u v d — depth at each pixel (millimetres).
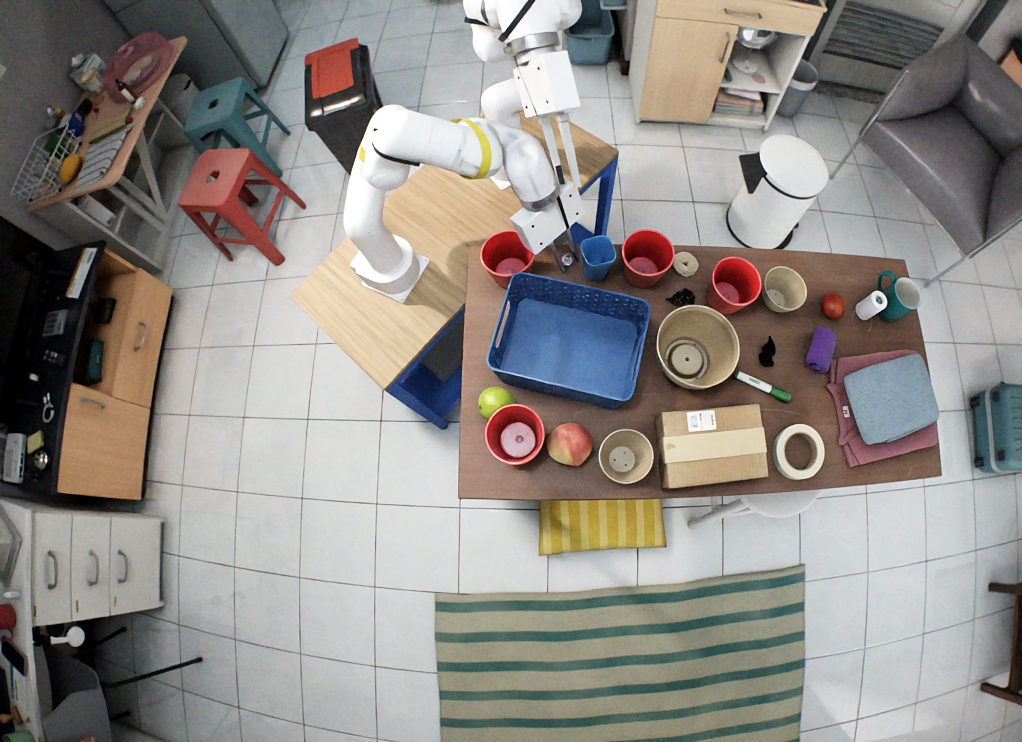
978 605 1370
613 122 2045
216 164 1629
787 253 1043
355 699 1515
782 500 1173
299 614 1610
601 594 1557
